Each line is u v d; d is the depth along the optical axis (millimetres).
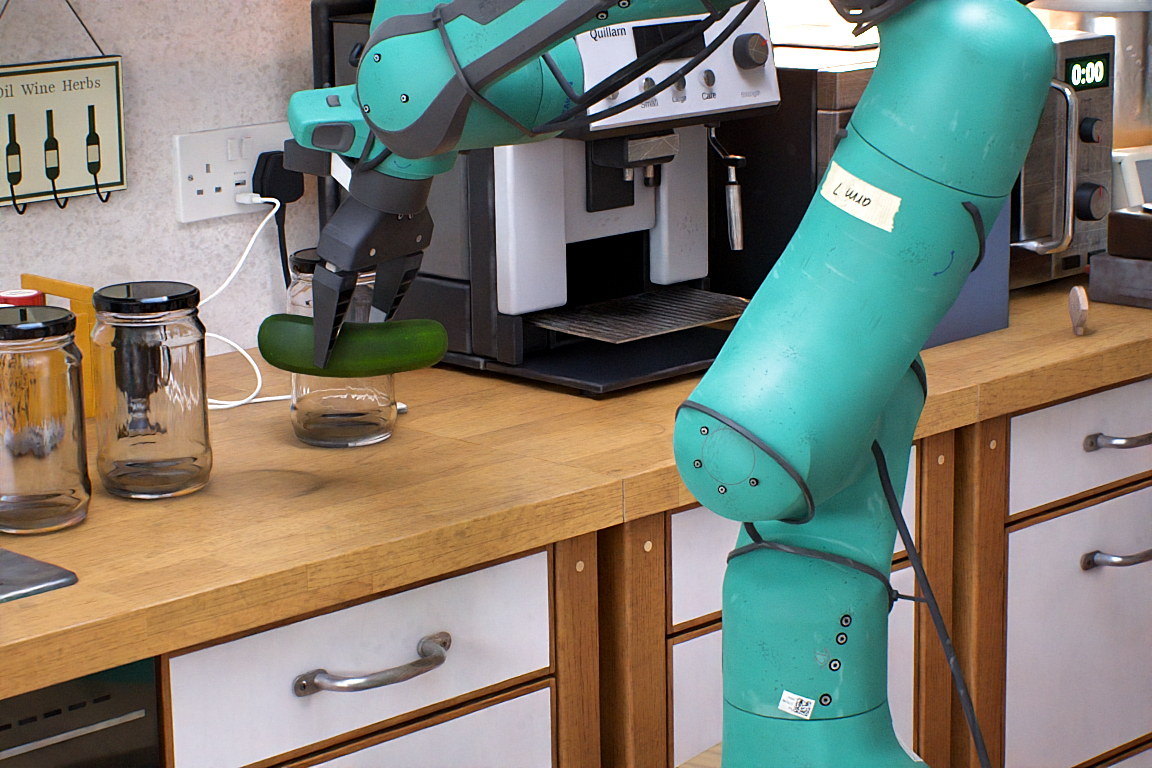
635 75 1883
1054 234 2936
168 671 1920
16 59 2500
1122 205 3001
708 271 2809
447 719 2121
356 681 2004
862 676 1781
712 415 1674
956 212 1672
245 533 2056
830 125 2660
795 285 1706
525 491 2164
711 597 2322
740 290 2781
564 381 2498
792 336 1692
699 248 2694
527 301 2537
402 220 2093
